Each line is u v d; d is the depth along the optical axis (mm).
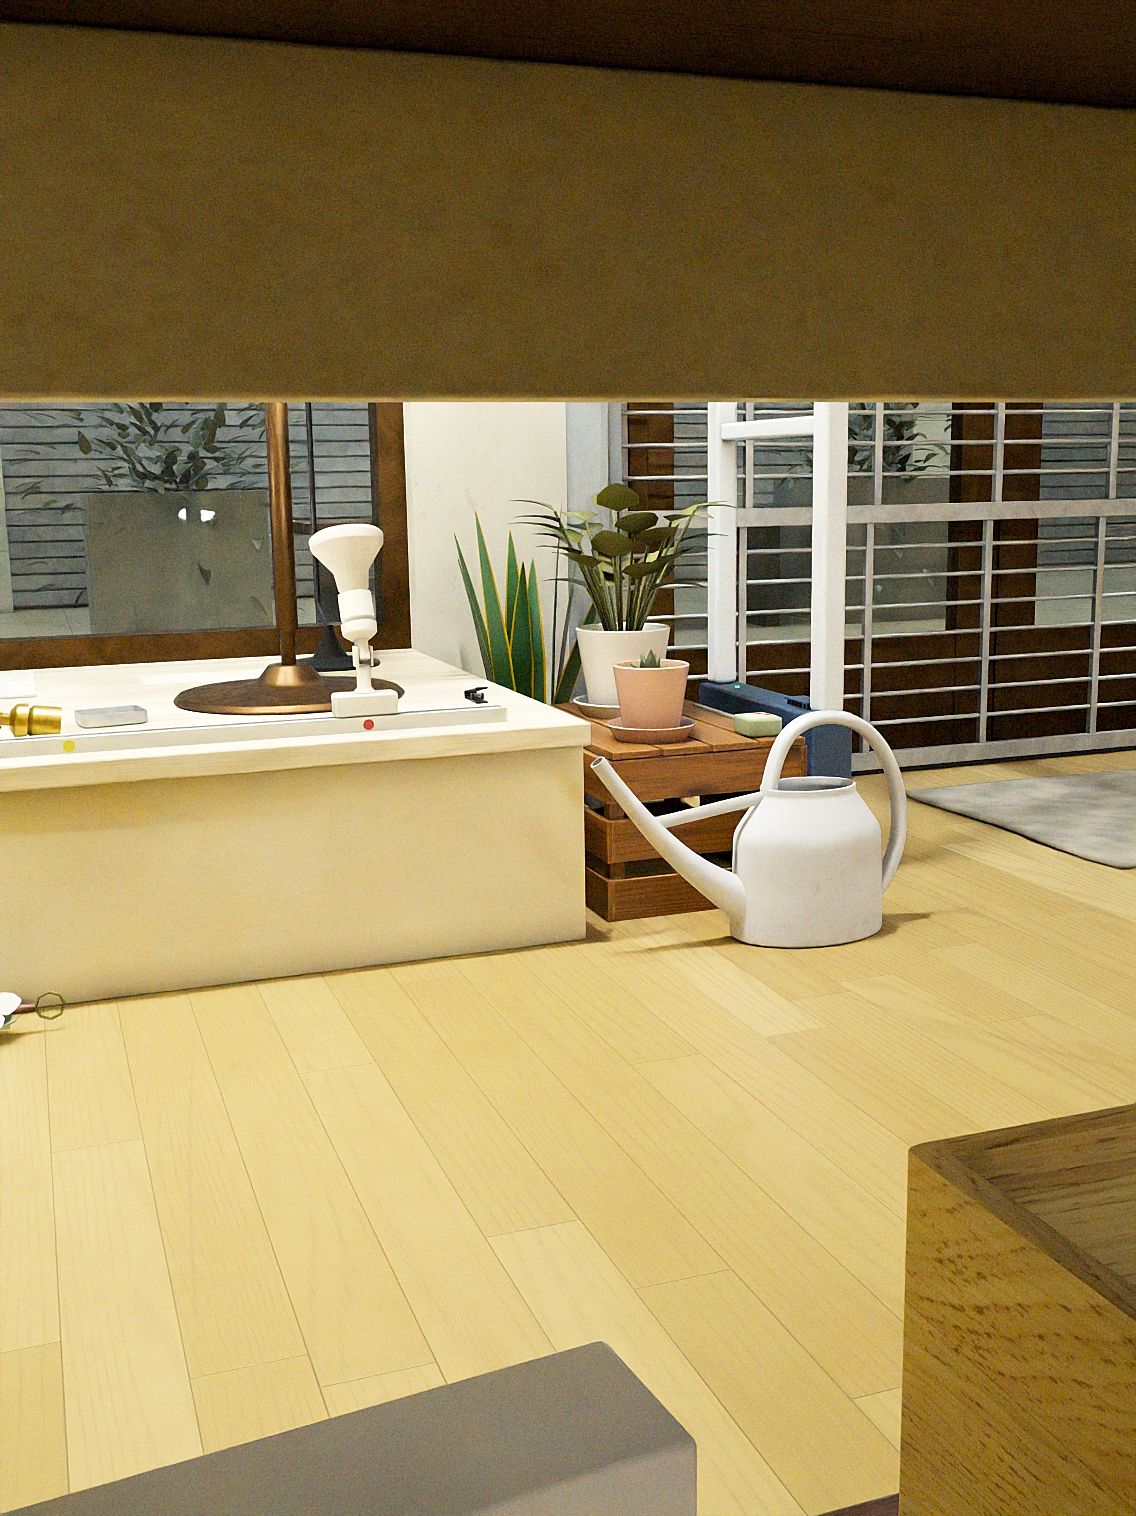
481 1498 305
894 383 461
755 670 3136
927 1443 394
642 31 385
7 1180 1350
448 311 412
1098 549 3178
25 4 355
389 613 2797
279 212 393
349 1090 1537
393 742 1856
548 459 2799
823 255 446
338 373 405
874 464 2940
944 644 3281
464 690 2171
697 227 432
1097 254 478
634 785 2076
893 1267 1178
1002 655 3147
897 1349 1068
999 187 462
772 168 437
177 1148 1409
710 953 1955
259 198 390
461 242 410
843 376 455
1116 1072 1549
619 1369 348
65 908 1785
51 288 377
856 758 3060
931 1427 391
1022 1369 351
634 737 2119
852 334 454
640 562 2242
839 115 441
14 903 1765
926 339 462
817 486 2184
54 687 2365
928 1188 384
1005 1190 396
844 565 2198
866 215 449
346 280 401
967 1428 375
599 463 2650
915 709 3283
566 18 373
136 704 2168
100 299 382
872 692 3239
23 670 2588
